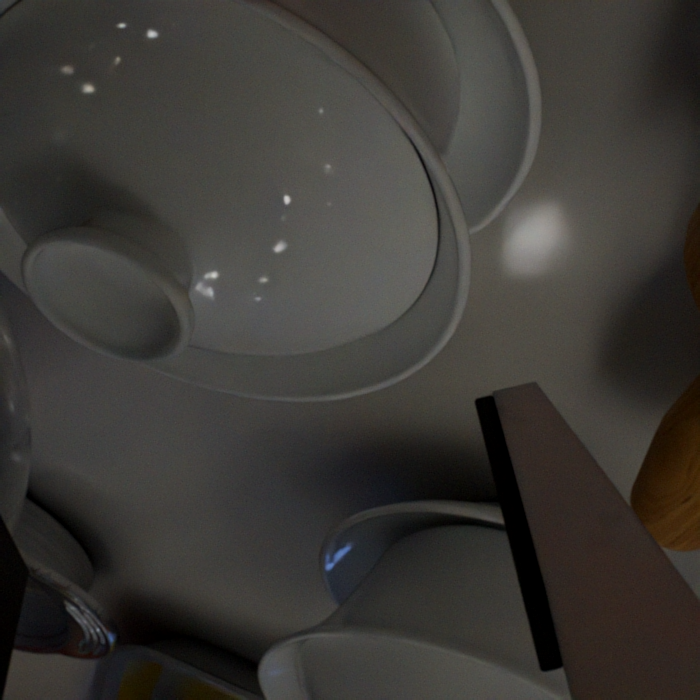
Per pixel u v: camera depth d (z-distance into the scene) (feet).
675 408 0.939
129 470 1.483
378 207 0.727
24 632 1.749
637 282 1.007
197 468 1.428
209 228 0.727
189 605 1.683
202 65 0.687
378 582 1.197
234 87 0.688
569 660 0.336
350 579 1.345
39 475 1.570
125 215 0.733
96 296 0.772
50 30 0.716
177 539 1.563
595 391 1.114
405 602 1.145
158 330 0.760
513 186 0.864
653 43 0.845
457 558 1.182
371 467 1.311
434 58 0.787
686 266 0.794
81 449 1.488
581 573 0.367
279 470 1.374
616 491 0.398
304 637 1.134
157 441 1.417
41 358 1.379
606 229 0.979
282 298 0.763
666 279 0.993
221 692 1.848
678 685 0.318
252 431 1.338
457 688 1.096
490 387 1.159
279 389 0.890
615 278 1.012
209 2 0.685
